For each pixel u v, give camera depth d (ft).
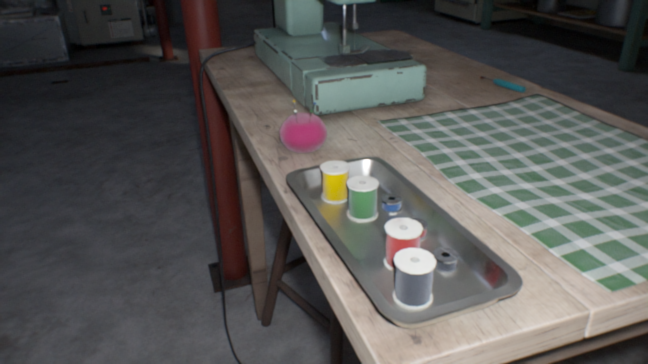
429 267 1.191
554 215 1.605
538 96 2.632
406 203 1.650
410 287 1.204
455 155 2.023
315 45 2.939
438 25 17.123
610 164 1.915
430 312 1.133
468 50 13.896
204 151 4.682
